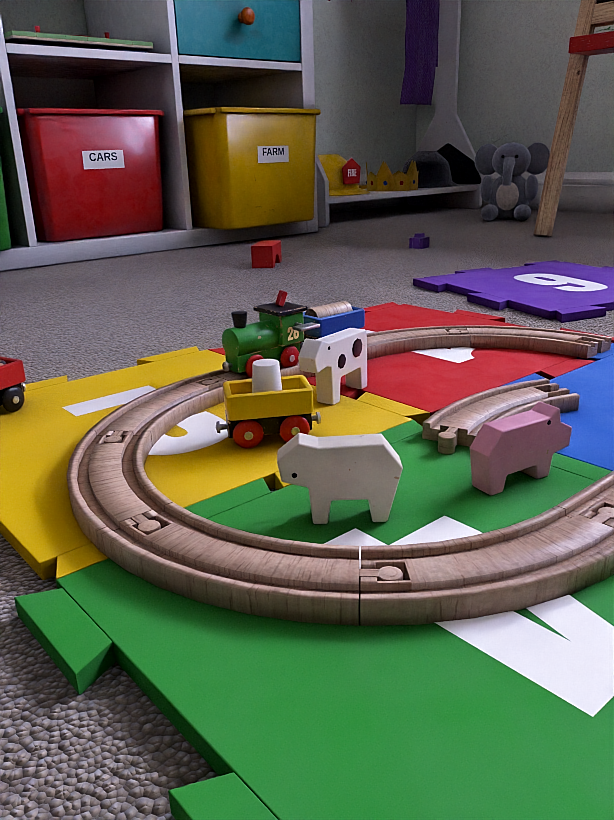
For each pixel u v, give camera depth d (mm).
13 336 839
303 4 1622
